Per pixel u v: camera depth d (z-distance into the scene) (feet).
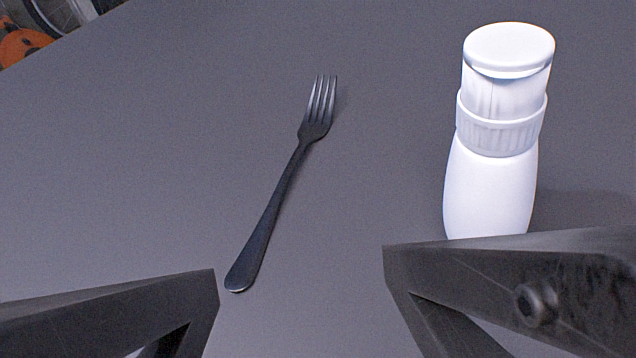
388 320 0.751
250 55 1.530
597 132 0.971
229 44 1.623
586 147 0.946
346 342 0.737
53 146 1.347
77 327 0.170
